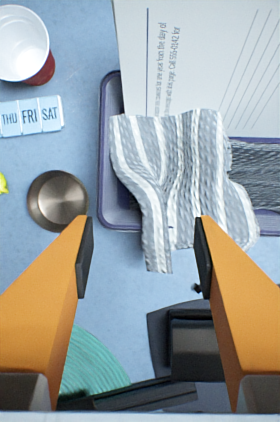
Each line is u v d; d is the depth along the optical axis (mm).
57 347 106
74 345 615
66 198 599
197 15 341
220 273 126
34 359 96
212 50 387
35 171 599
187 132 503
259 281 122
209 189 463
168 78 437
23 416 69
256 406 82
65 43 581
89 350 615
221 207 462
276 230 487
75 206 599
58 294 118
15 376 89
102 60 582
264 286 120
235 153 548
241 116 518
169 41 376
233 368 101
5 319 109
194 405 618
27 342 101
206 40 373
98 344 613
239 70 418
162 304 610
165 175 522
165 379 605
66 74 585
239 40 371
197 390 616
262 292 118
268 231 486
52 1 577
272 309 111
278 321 107
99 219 492
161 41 376
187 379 546
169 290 608
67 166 597
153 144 531
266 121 529
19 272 613
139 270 607
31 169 598
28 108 569
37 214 586
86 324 617
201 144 481
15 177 600
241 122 535
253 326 106
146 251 490
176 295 608
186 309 606
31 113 569
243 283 122
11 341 102
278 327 105
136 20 349
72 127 591
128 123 526
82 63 583
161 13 340
